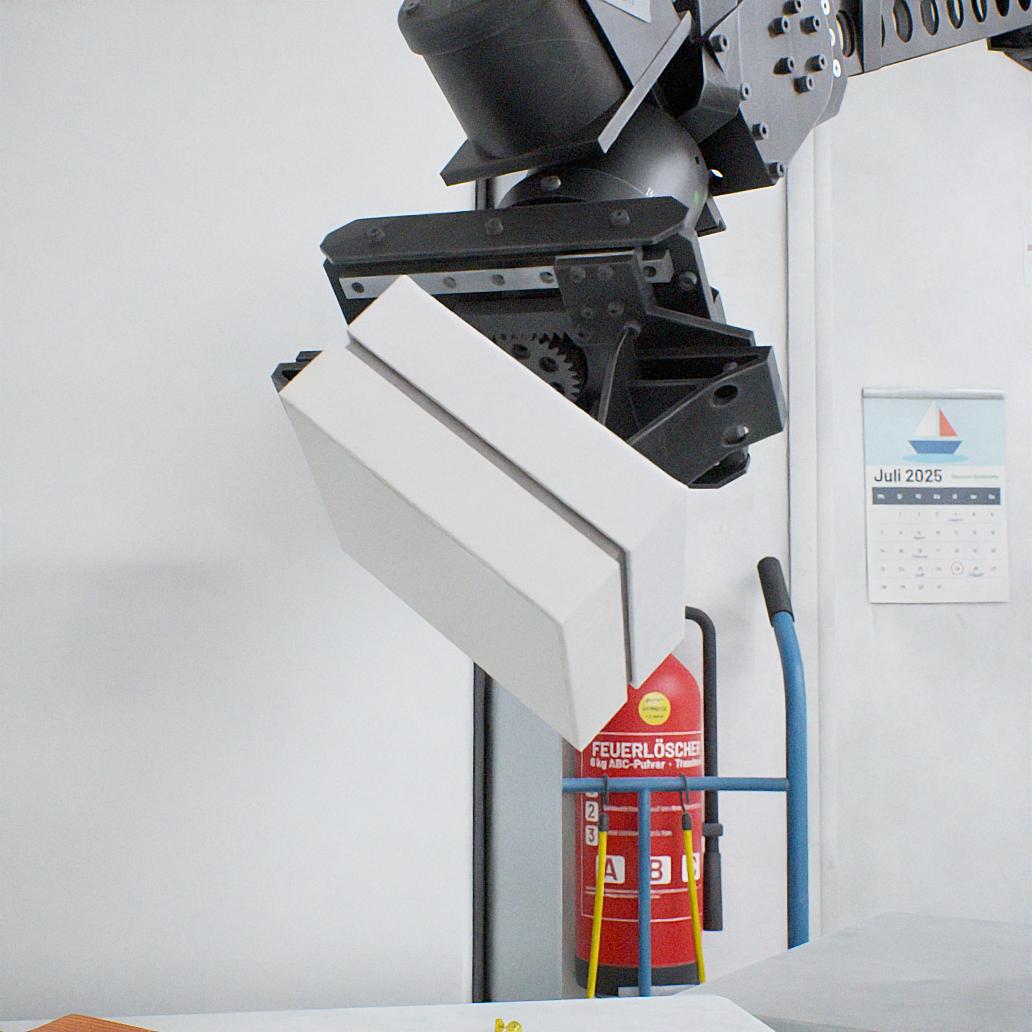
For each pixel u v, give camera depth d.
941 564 2.418
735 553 2.179
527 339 0.493
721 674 2.166
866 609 2.396
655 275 0.467
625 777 1.969
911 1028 0.860
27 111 0.835
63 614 0.822
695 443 0.460
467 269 0.486
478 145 0.532
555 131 0.515
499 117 0.516
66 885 0.815
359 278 0.500
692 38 0.547
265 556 0.842
